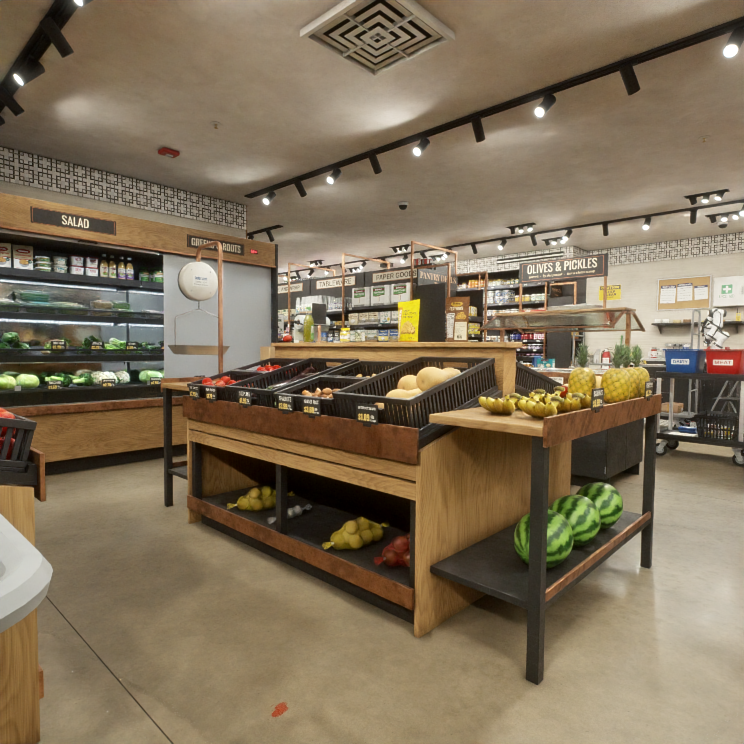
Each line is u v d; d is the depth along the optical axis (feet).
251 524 8.242
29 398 12.993
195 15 8.814
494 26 9.048
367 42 9.348
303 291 29.247
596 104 11.883
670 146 14.284
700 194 18.822
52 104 12.101
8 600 0.827
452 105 11.989
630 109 12.115
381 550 7.423
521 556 6.003
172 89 11.351
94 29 9.226
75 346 16.001
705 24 8.945
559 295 30.192
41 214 12.796
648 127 13.082
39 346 15.296
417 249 29.319
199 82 11.041
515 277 32.315
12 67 10.439
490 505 7.071
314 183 17.739
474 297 23.363
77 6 8.537
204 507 9.280
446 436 6.233
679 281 26.205
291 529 8.254
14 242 14.137
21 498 4.209
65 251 15.415
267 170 16.478
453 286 23.812
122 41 9.582
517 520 7.670
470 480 6.670
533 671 5.189
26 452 4.337
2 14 8.830
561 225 23.414
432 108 12.146
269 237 24.381
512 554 6.453
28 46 9.749
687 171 16.256
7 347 13.557
